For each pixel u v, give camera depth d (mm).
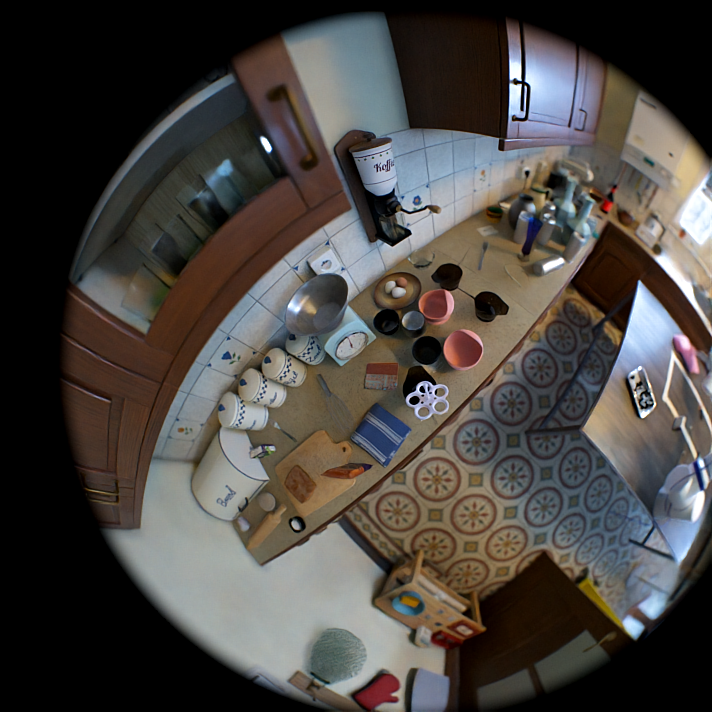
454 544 1142
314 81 123
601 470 1123
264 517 551
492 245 834
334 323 492
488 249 827
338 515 544
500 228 874
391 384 668
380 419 629
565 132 300
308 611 395
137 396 113
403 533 1220
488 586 945
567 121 254
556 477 1197
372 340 725
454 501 1268
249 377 574
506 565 1002
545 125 253
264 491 591
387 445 603
